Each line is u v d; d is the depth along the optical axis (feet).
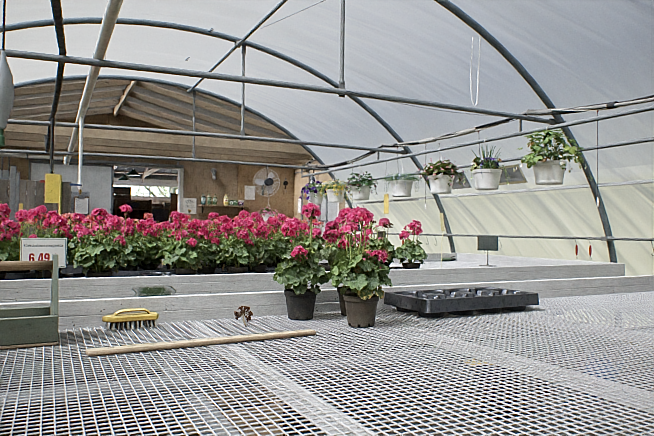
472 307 6.462
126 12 17.194
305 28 17.574
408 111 20.324
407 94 19.379
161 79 25.359
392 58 17.743
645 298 8.442
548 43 13.956
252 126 31.237
